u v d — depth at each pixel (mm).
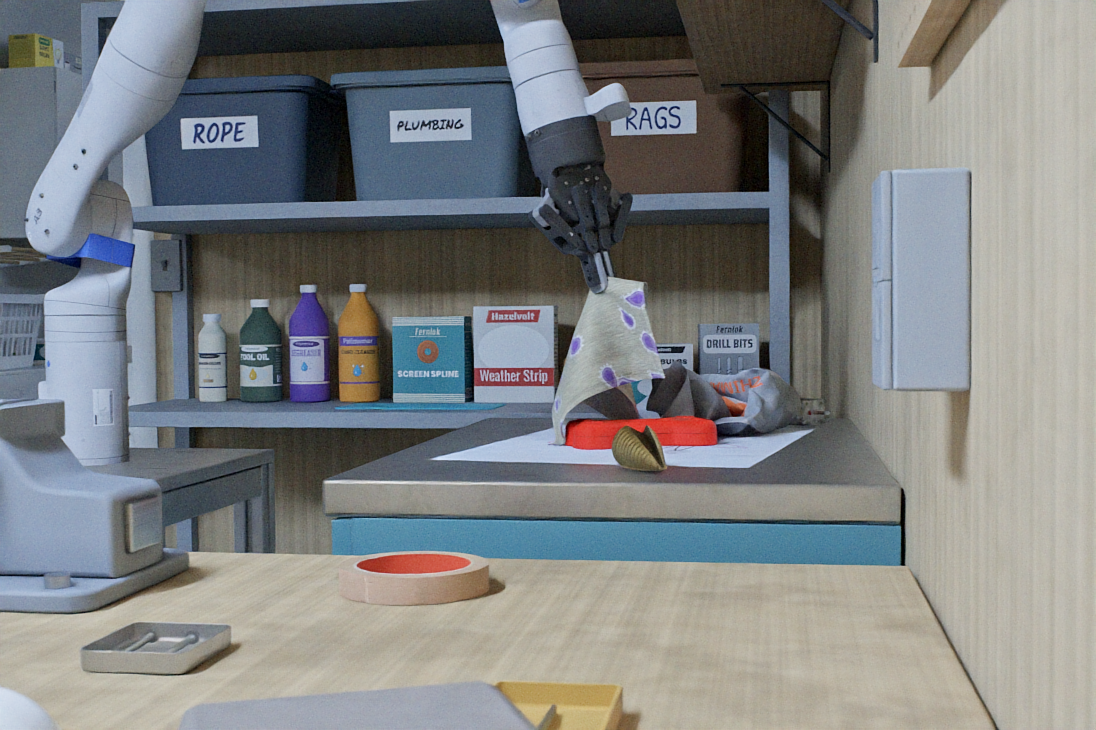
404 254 3088
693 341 2991
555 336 2907
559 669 726
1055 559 509
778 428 1568
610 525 1116
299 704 478
